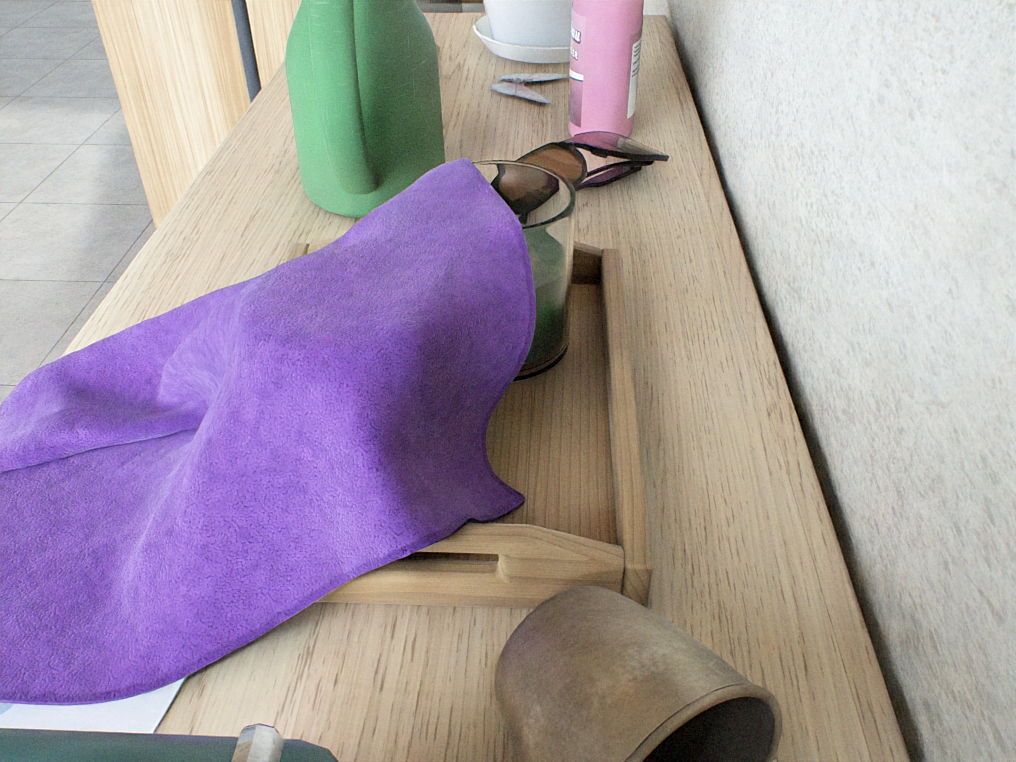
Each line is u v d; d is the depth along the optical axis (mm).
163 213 1680
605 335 479
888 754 310
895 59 370
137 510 399
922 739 329
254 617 335
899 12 367
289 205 644
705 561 379
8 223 2328
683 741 303
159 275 567
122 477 417
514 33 883
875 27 394
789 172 528
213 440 339
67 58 3384
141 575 343
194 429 443
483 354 370
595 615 278
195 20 1456
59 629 348
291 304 350
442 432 369
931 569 325
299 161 639
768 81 585
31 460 420
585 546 342
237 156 713
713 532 392
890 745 312
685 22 953
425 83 606
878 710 323
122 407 452
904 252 356
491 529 340
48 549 383
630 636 267
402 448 333
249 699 328
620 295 493
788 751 311
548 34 873
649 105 798
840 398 428
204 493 337
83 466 424
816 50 481
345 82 523
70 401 447
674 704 243
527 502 394
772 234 565
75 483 415
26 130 2825
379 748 312
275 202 648
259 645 346
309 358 326
